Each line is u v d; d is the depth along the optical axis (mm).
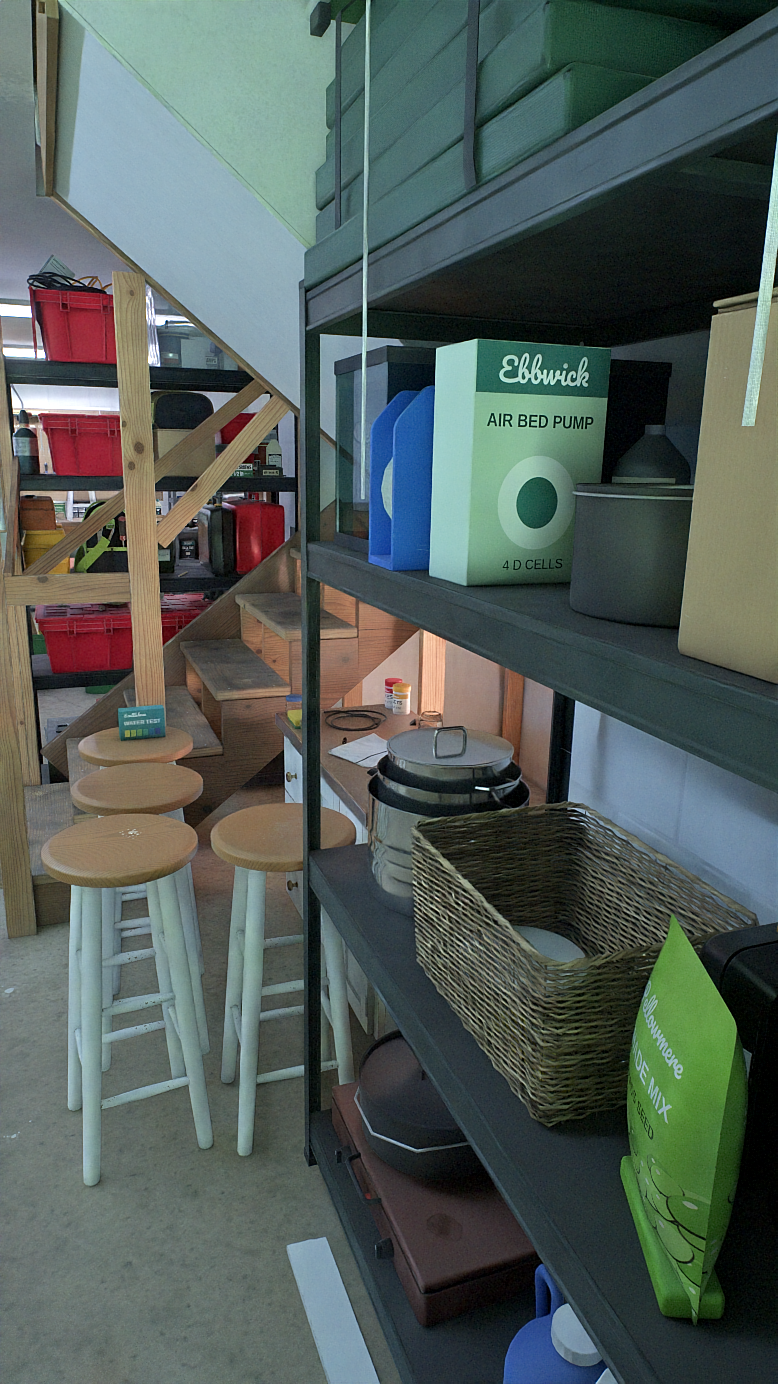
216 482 2803
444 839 1515
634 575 846
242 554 3968
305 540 1649
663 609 841
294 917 3095
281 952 2875
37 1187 1940
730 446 654
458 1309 1522
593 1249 917
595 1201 977
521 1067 1099
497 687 4483
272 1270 1751
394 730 2745
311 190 1625
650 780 1837
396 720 2851
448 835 1410
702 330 1474
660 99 661
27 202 3366
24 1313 1655
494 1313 1541
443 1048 1227
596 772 2022
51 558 3574
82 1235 1822
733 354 644
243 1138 2023
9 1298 1684
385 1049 1839
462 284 1368
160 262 2371
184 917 2285
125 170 1917
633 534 839
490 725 4524
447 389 1109
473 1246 1557
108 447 3642
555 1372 1194
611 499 850
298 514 3932
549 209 808
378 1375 1553
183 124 1529
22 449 3669
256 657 3531
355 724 2801
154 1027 2200
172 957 1939
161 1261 1766
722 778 1634
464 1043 1238
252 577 3860
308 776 1807
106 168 1987
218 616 3852
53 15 1428
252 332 2384
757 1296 868
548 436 1097
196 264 2177
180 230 2029
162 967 2144
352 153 1308
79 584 2731
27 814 3447
